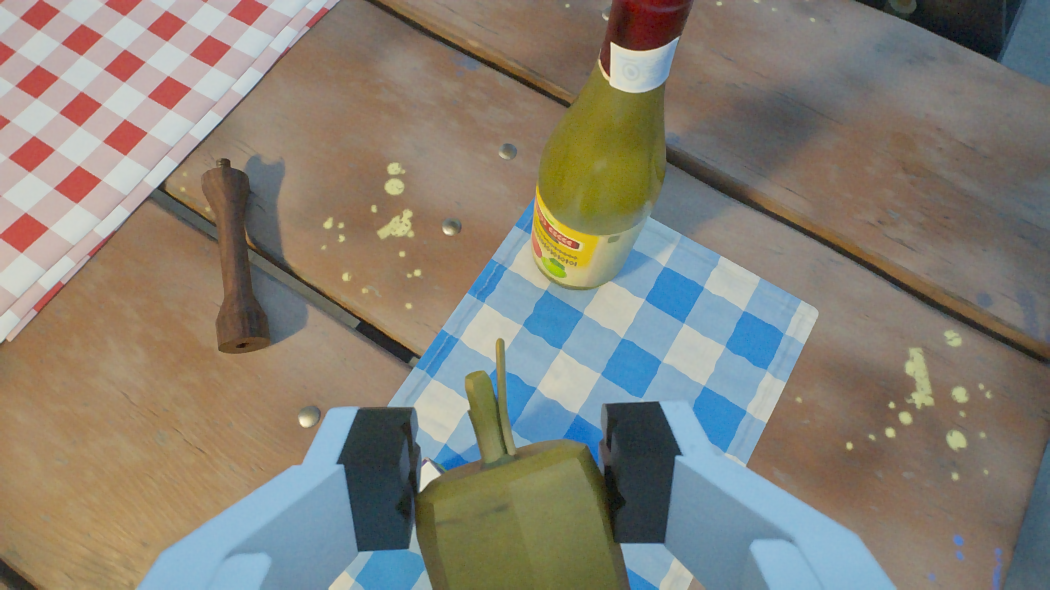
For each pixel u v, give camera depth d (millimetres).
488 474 85
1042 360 416
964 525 361
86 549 348
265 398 380
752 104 466
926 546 357
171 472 363
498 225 425
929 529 360
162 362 387
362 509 87
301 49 476
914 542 357
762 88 471
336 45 478
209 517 355
